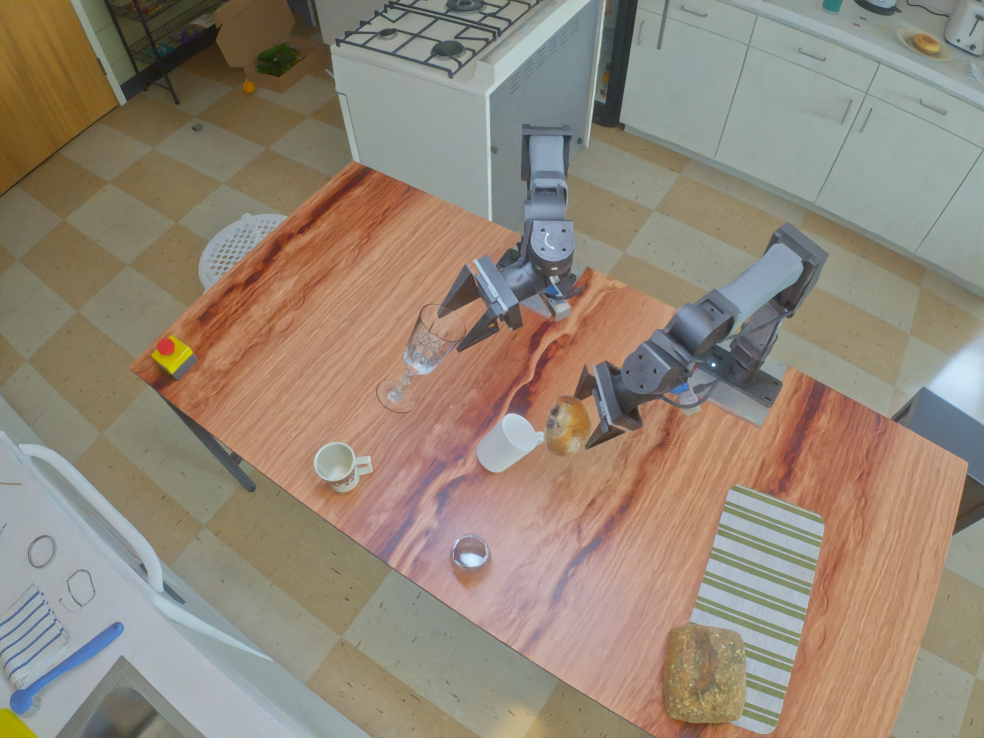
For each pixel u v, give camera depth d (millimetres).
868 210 2451
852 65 2053
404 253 1555
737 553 1139
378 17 2006
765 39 2186
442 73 1802
